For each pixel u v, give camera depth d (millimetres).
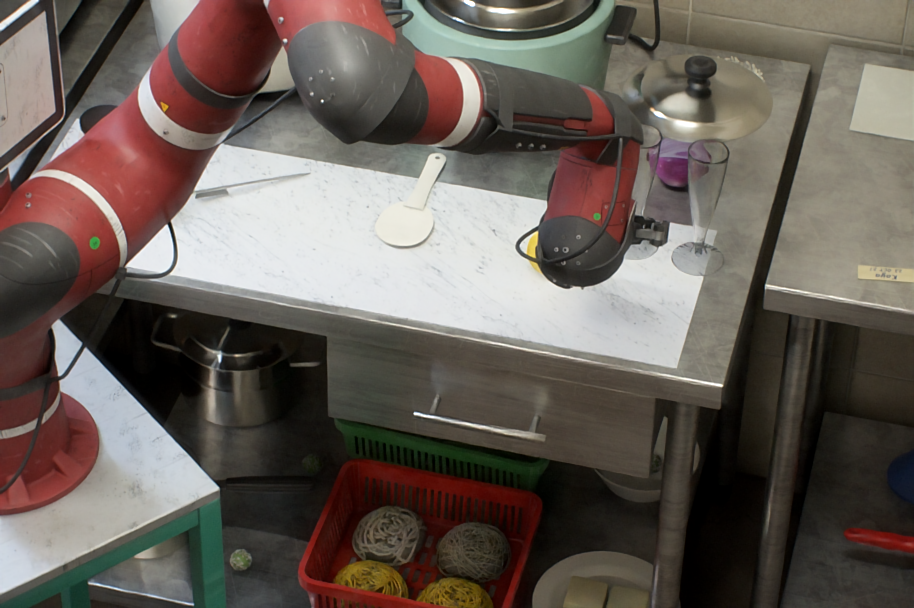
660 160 3310
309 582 3527
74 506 2824
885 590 3654
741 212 3310
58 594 3889
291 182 3336
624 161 2709
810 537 3732
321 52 2388
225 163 3364
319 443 3864
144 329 4141
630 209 2765
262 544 3700
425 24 3321
